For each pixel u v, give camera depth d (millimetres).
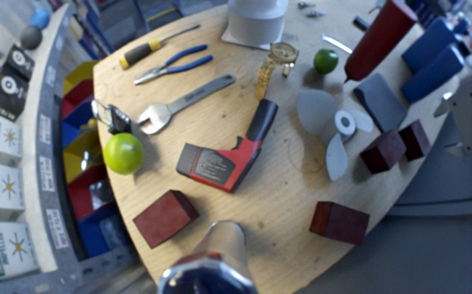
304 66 333
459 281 53
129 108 296
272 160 277
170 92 306
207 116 294
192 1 1729
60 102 680
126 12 1720
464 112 110
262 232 246
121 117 253
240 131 288
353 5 447
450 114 376
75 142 501
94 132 542
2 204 88
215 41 346
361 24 386
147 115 280
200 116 294
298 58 339
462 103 110
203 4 1702
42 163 178
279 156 279
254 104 303
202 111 297
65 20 309
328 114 262
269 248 239
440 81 210
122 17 1686
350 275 217
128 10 1734
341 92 320
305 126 283
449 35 180
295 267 231
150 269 221
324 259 234
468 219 97
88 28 494
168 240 237
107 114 223
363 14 434
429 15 740
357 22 390
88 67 655
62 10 308
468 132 109
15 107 161
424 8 748
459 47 143
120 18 1681
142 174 264
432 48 251
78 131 624
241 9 276
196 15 376
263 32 302
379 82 316
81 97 638
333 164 242
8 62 124
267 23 281
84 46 708
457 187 159
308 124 280
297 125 295
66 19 315
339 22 396
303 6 395
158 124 276
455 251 87
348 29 390
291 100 308
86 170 465
